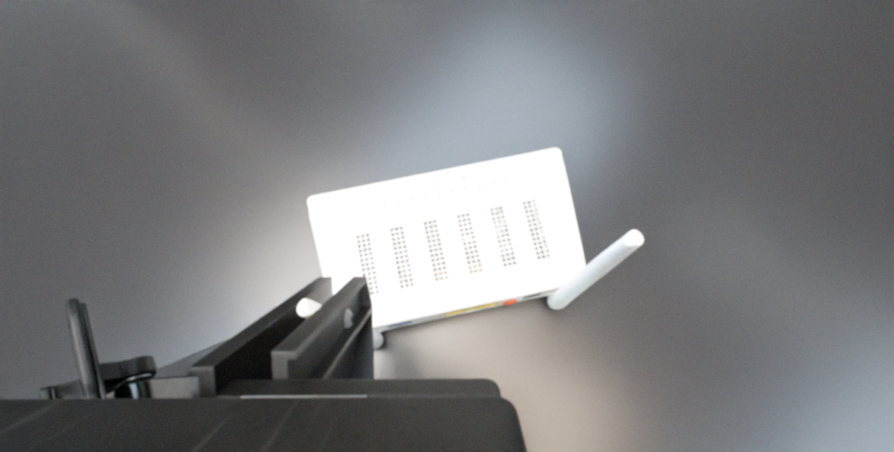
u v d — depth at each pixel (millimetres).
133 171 276
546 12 307
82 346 121
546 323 252
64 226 267
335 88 291
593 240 264
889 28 303
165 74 294
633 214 269
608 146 280
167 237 265
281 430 67
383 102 289
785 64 296
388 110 287
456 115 286
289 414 72
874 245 263
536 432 237
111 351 248
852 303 255
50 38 302
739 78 293
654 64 296
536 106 288
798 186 273
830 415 239
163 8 308
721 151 279
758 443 235
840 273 259
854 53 298
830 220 267
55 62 297
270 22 305
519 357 247
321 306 126
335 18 306
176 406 75
